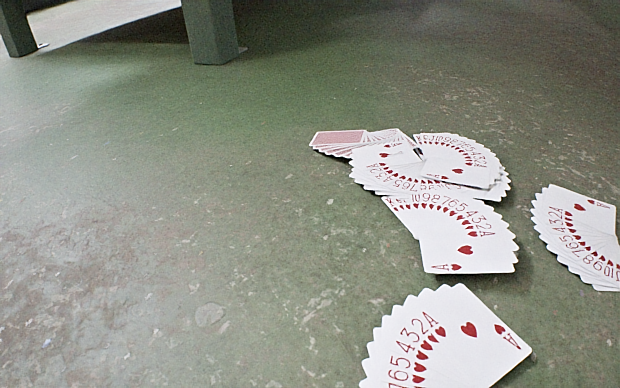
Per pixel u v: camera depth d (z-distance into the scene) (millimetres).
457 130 382
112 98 513
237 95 488
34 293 232
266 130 401
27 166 371
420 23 785
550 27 766
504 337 188
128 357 194
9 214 304
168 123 430
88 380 183
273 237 266
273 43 693
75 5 1619
